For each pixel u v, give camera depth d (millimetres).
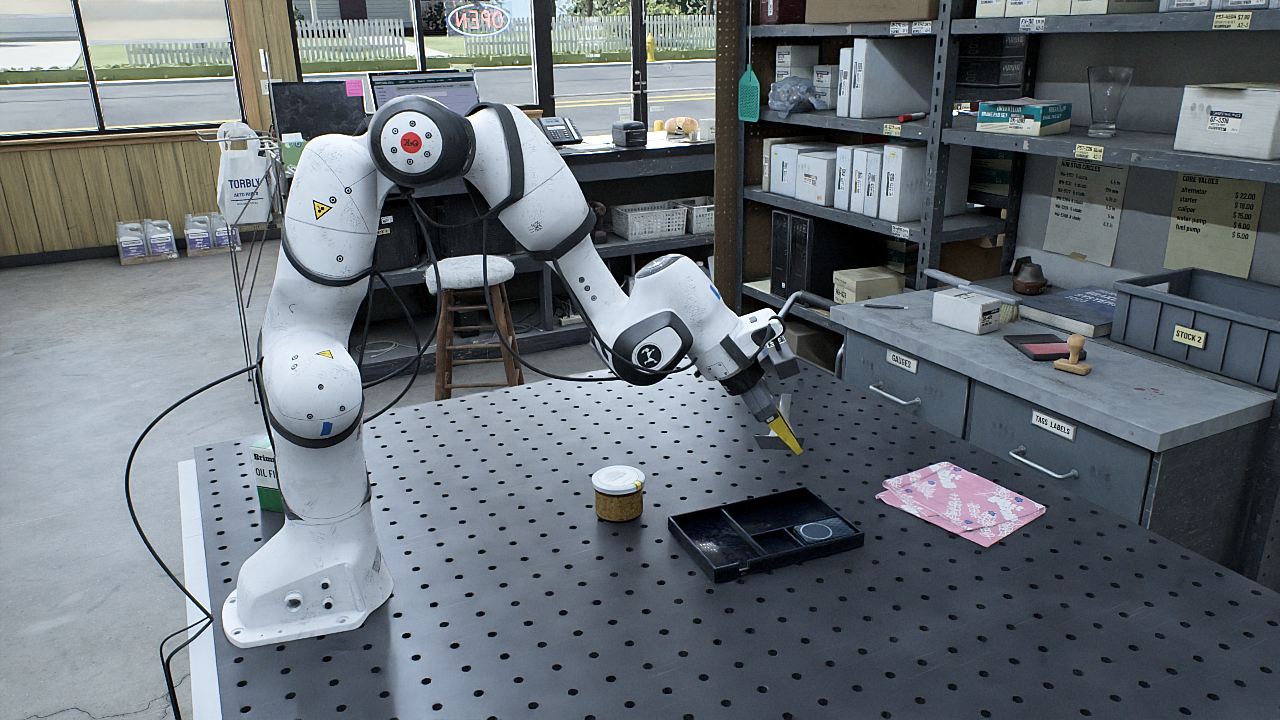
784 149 2861
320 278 1090
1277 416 1641
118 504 3306
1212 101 1691
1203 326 1768
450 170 1066
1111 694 1064
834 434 1763
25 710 2289
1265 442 1672
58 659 2477
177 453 3707
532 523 1465
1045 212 2370
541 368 4563
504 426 1832
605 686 1095
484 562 1360
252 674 1130
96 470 3574
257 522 1487
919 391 2028
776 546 1366
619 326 1214
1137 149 1797
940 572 1309
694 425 1817
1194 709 1038
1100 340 1962
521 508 1523
